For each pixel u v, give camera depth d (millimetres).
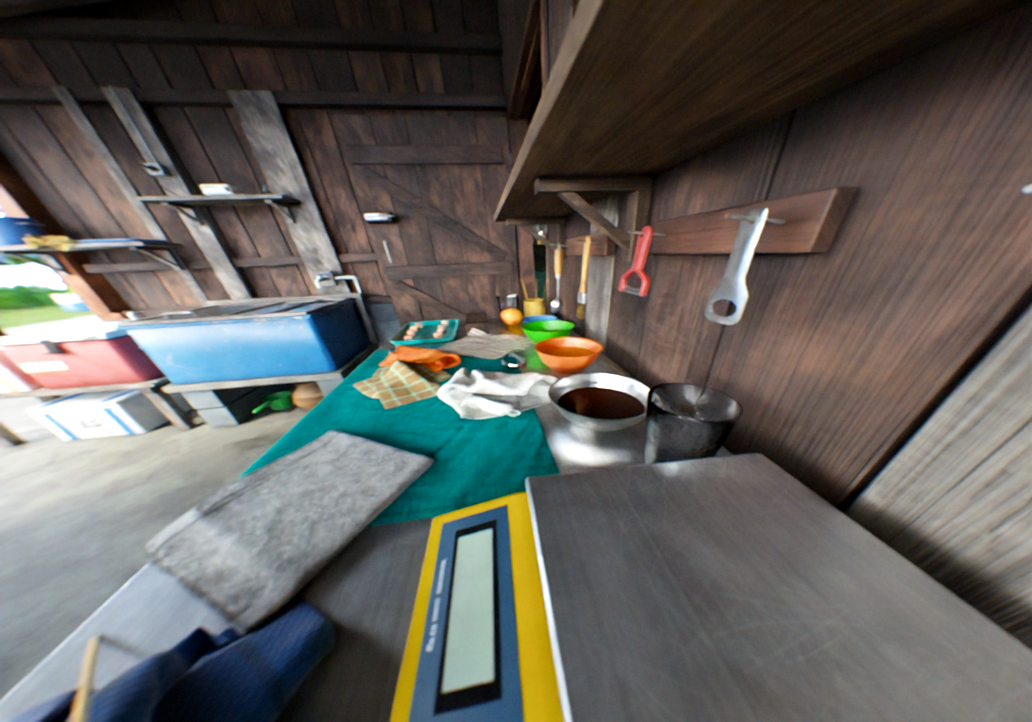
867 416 214
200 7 1283
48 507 1138
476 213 1741
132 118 1376
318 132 1547
